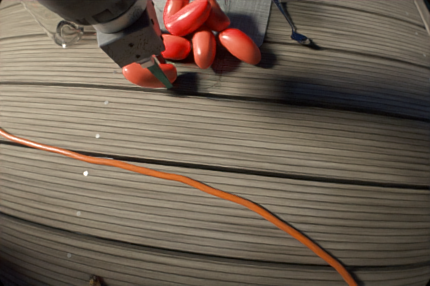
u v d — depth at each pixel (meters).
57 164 0.339
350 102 0.361
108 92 0.377
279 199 0.316
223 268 0.290
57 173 0.334
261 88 0.372
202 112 0.361
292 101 0.366
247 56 0.360
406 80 0.373
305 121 0.352
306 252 0.293
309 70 0.381
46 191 0.325
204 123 0.355
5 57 0.416
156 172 0.322
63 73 0.393
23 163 0.340
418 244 0.286
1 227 0.308
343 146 0.338
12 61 0.410
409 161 0.327
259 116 0.356
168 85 0.343
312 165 0.330
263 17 0.417
